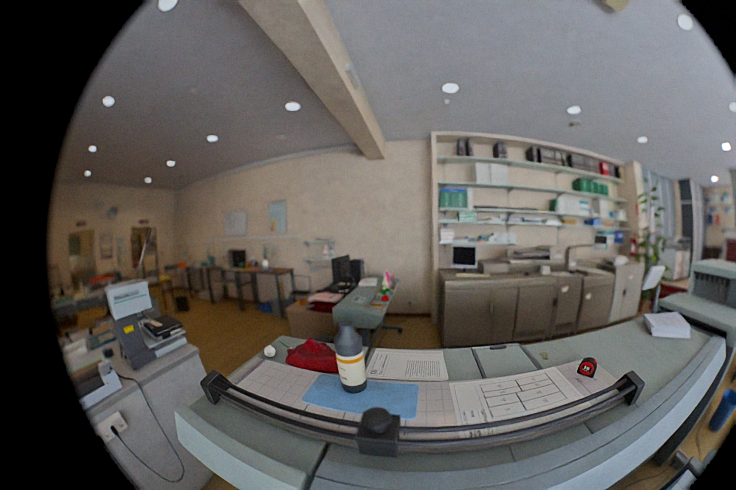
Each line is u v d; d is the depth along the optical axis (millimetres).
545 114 2231
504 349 838
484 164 3271
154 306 1690
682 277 2338
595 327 2542
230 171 3759
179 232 4074
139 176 1914
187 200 3965
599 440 235
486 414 455
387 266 3826
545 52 1119
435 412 486
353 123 2241
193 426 217
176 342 683
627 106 1329
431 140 3250
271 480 194
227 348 2076
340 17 896
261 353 730
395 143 3628
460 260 3017
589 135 2438
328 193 3761
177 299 2665
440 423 441
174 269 3544
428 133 3306
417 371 713
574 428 325
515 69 1489
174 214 3997
